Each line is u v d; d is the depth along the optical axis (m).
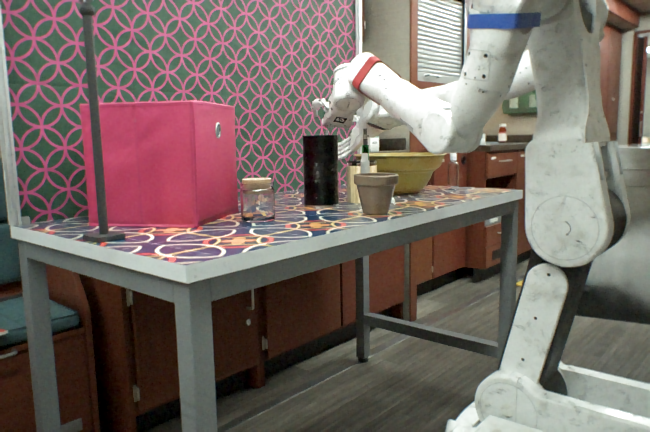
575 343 2.585
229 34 1.777
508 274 1.927
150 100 1.580
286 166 2.021
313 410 2.001
